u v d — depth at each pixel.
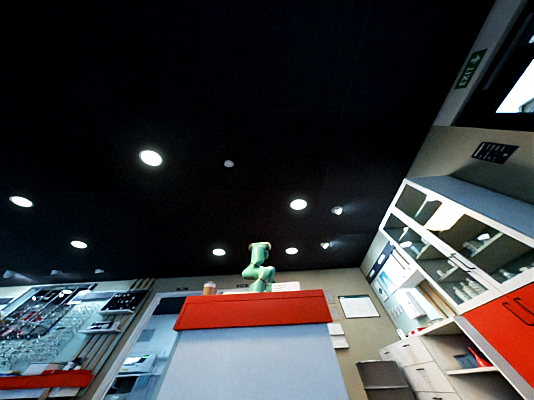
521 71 1.147
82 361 2.488
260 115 1.645
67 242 2.901
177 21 1.212
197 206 2.427
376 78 1.473
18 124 1.635
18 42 1.260
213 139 1.788
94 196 2.251
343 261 3.629
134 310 3.232
